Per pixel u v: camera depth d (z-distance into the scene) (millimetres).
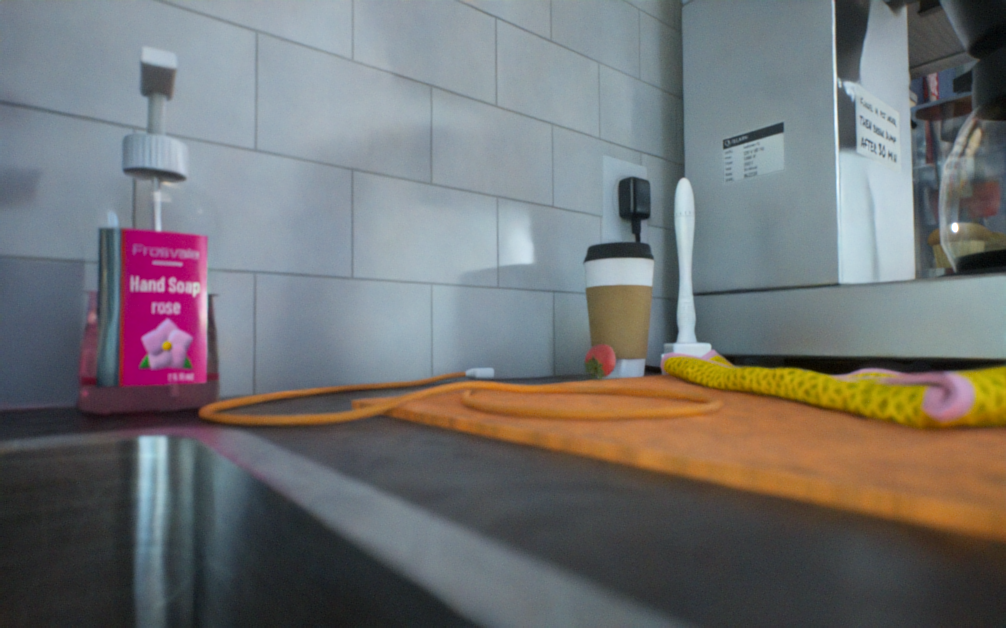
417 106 500
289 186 429
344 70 459
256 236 413
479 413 262
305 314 433
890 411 213
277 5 427
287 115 429
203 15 395
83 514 214
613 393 340
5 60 330
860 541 108
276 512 144
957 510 113
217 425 266
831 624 77
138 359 297
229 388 399
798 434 196
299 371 429
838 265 547
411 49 498
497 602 79
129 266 297
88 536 215
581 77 632
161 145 313
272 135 422
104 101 359
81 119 351
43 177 339
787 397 296
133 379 295
